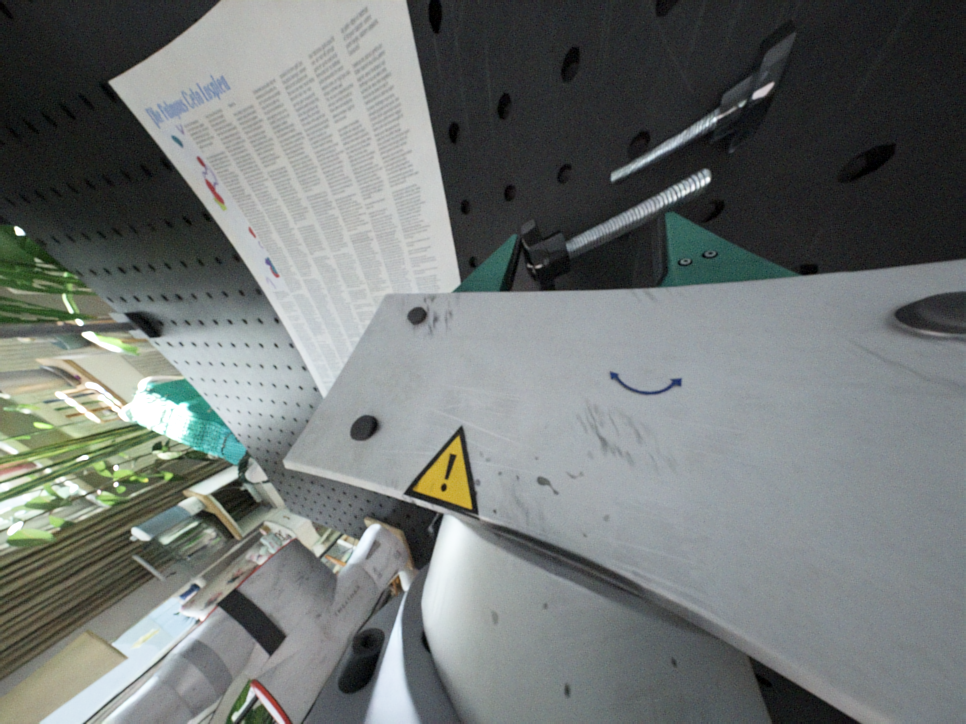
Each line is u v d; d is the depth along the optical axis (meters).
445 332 0.061
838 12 0.142
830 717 0.305
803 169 0.156
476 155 0.211
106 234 0.501
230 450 1.295
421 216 0.252
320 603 0.526
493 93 0.192
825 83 0.147
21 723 2.306
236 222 0.370
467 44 0.190
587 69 0.170
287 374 0.518
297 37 0.237
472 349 0.056
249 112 0.286
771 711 0.334
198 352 0.614
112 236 0.498
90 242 0.531
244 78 0.273
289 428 0.634
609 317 0.051
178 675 0.447
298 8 0.229
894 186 0.152
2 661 2.362
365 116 0.237
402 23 0.202
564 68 0.179
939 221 0.153
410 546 0.640
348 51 0.224
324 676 0.502
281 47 0.246
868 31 0.142
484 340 0.057
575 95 0.175
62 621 2.475
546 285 0.099
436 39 0.196
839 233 0.161
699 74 0.156
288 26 0.237
